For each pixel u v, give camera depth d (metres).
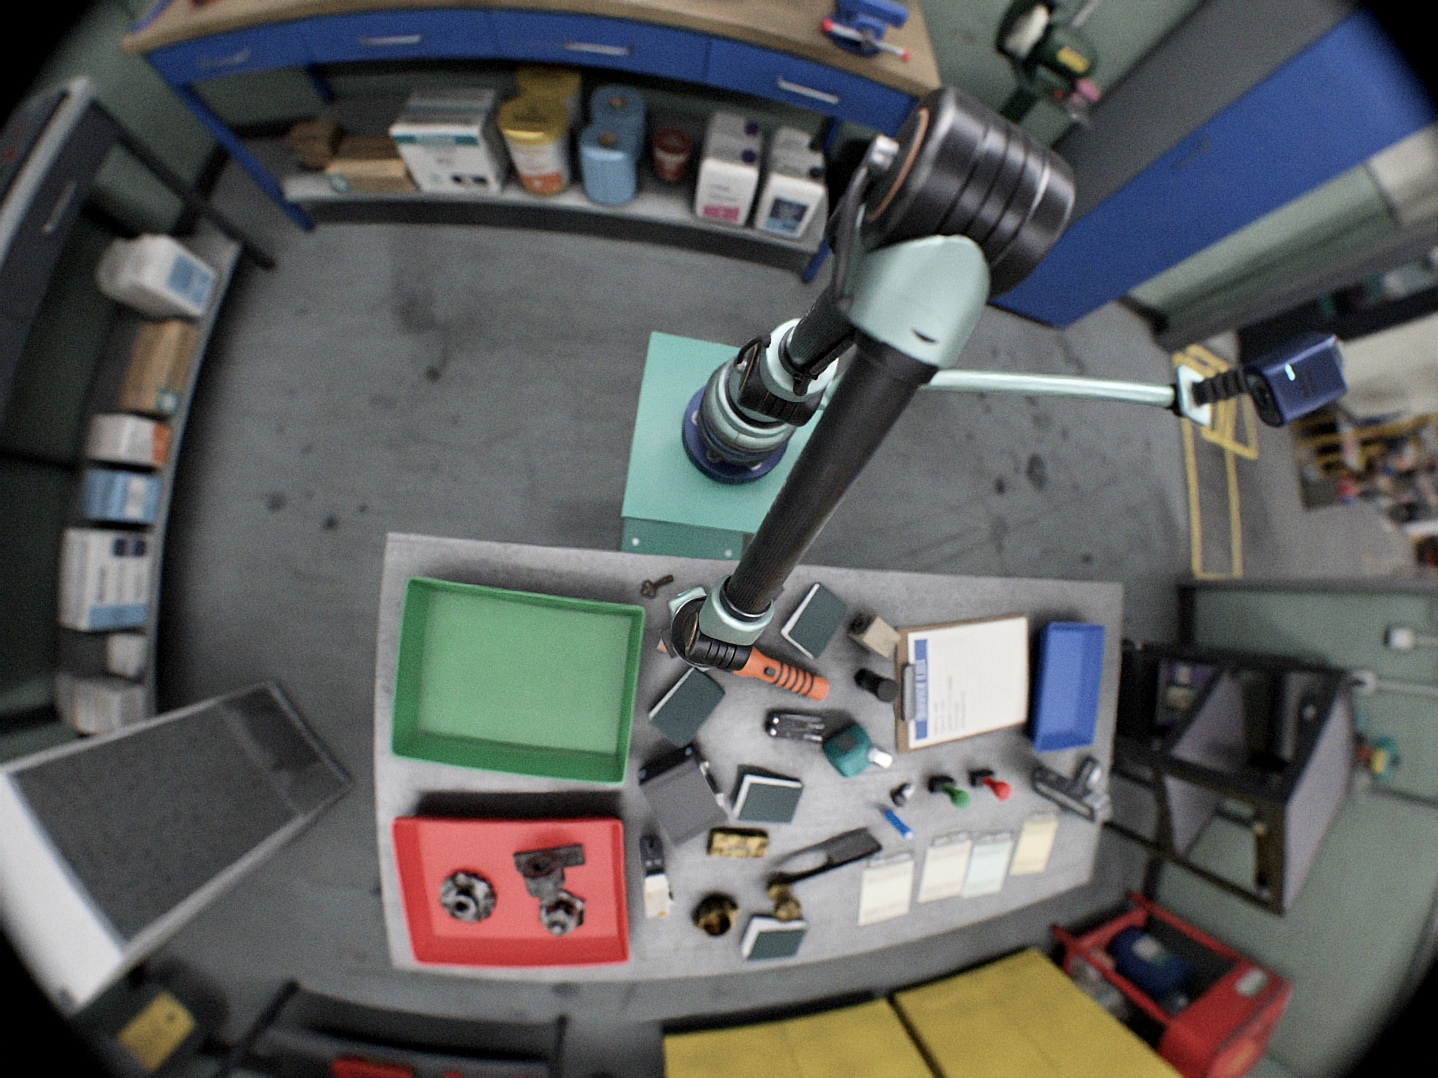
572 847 0.542
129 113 0.696
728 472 0.630
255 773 0.878
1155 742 1.664
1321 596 1.288
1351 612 1.149
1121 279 1.450
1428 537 4.163
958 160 0.104
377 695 0.520
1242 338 2.484
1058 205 0.108
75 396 0.831
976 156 0.105
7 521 0.633
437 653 0.540
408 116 0.962
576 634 0.581
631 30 0.713
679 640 0.377
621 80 1.268
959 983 1.440
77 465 0.850
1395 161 0.656
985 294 0.134
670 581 0.609
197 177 1.078
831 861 0.602
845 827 0.638
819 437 0.181
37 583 0.739
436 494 1.322
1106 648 0.786
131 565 0.850
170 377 0.924
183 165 0.996
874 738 0.660
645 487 0.649
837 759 0.584
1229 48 0.592
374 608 1.248
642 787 0.538
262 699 1.054
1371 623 1.060
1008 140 0.102
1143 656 1.913
